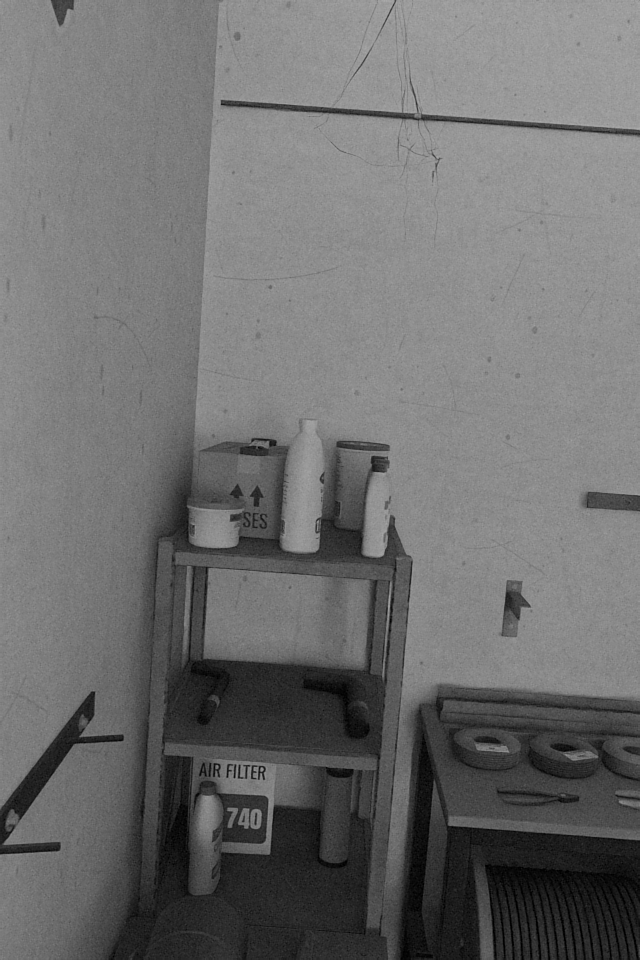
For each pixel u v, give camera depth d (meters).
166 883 2.022
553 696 2.353
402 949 2.436
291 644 2.392
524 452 2.324
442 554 2.358
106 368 1.386
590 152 2.235
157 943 1.481
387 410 2.317
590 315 2.282
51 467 1.147
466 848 1.793
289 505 1.833
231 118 2.238
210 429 2.329
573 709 2.258
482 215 2.257
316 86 2.226
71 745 1.318
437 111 2.229
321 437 2.327
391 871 2.463
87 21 1.159
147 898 1.863
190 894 1.987
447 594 2.371
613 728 2.251
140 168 1.512
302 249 2.273
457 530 2.350
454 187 2.250
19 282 0.985
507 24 2.203
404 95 2.226
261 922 1.905
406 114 2.214
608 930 2.003
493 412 2.313
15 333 0.984
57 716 1.259
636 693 2.395
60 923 1.358
